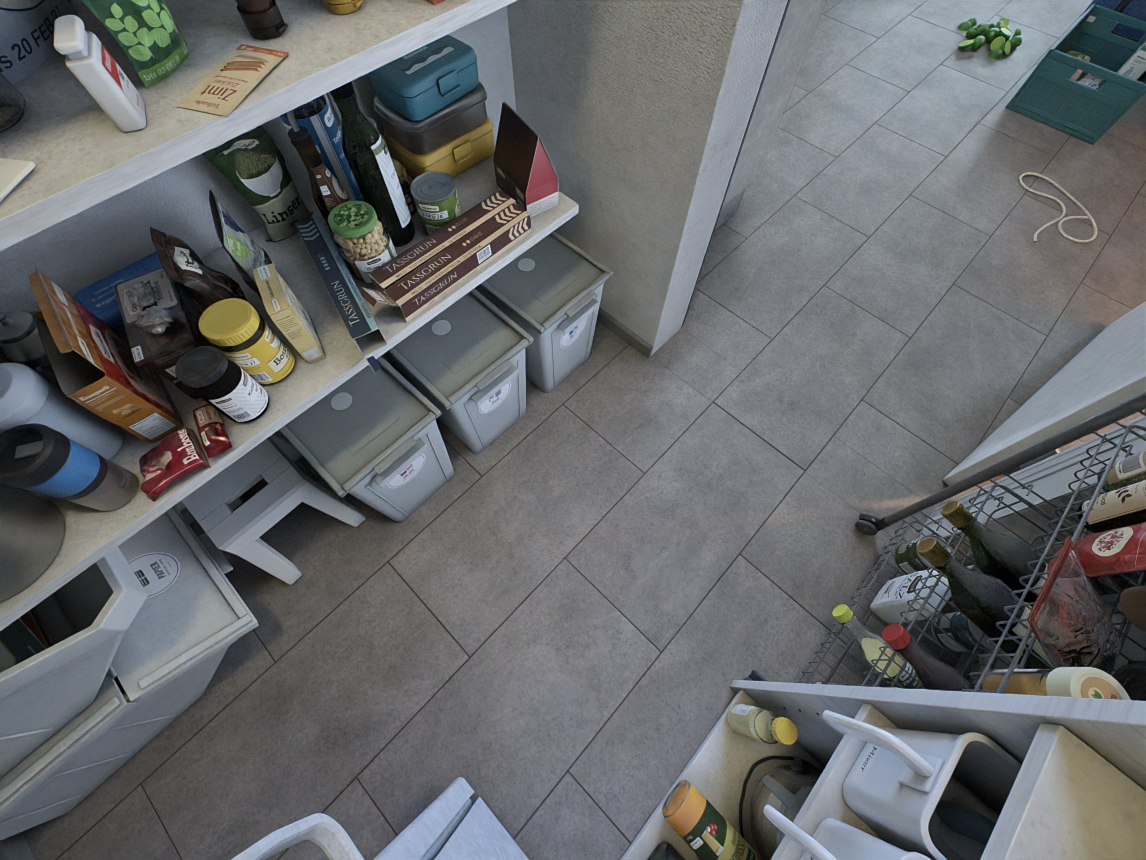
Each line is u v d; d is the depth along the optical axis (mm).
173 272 642
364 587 1143
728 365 1434
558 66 982
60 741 772
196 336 651
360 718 1025
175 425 685
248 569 1158
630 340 1446
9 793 742
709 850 817
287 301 657
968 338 1488
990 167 1852
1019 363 1449
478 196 920
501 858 802
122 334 735
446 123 854
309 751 998
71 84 453
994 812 468
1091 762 337
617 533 1207
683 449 1311
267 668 1065
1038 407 1198
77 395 574
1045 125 1974
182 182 765
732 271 1600
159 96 446
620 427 1339
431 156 874
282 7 520
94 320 649
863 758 527
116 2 406
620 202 1112
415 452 977
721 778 919
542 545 1192
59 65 467
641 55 840
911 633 1012
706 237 1159
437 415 972
